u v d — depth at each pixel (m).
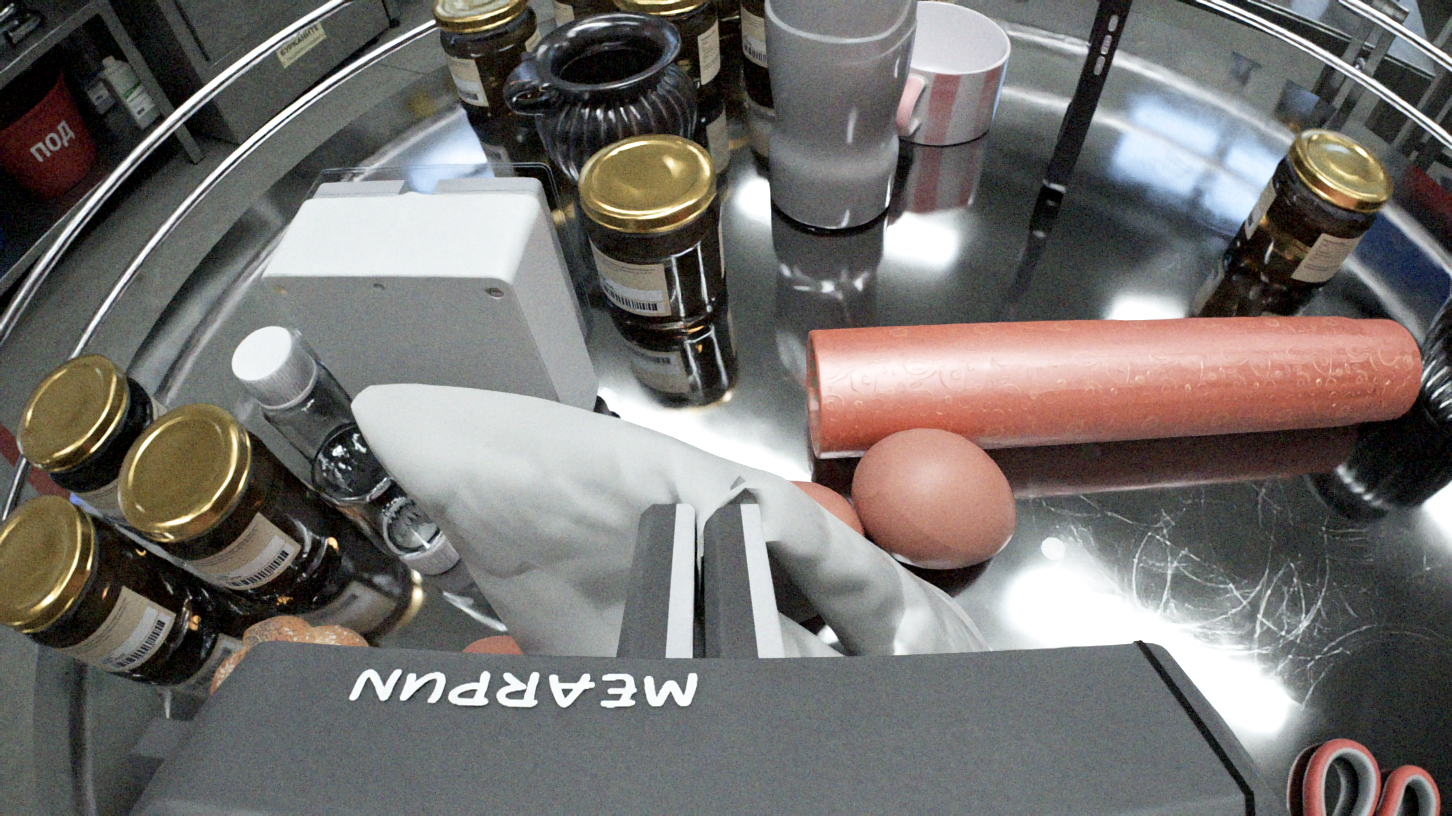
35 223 1.563
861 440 0.345
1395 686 0.309
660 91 0.415
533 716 0.065
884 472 0.310
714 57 0.504
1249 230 0.431
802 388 0.403
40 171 1.518
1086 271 0.439
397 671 0.068
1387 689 0.308
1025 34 0.570
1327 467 0.370
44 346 1.556
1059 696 0.069
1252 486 0.366
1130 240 0.452
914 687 0.070
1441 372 0.356
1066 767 0.060
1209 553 0.349
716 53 0.505
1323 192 0.366
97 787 0.300
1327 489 0.363
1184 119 0.516
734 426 0.392
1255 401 0.339
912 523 0.305
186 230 1.721
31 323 1.600
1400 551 0.343
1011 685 0.070
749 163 0.490
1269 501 0.362
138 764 0.070
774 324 0.424
